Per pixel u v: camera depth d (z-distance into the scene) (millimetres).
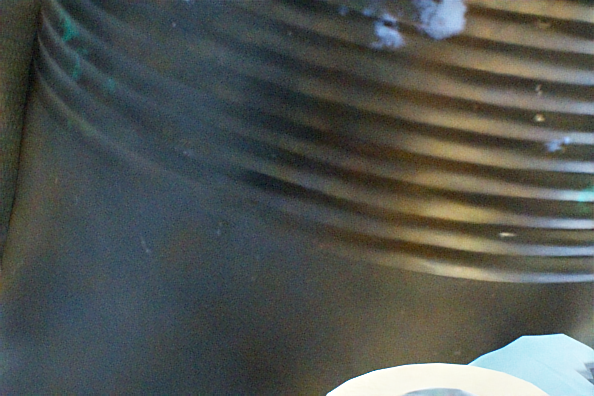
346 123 175
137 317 194
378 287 181
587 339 192
